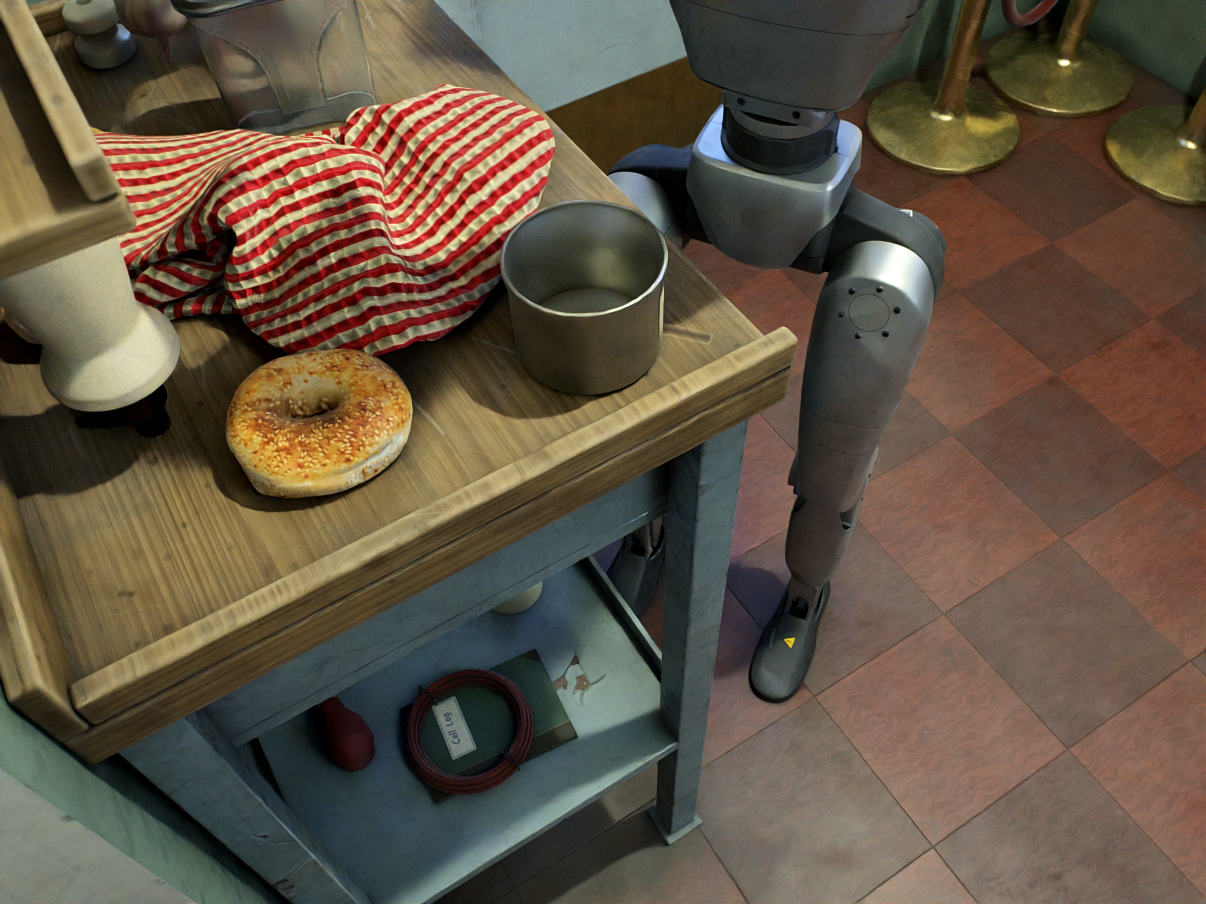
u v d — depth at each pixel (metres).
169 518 0.536
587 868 1.246
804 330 1.760
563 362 0.553
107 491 0.548
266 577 0.513
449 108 0.646
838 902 1.213
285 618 0.489
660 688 1.044
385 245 0.578
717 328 0.603
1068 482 1.555
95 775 0.496
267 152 0.590
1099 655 1.387
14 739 0.416
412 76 0.766
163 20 0.730
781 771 1.308
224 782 0.586
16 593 0.458
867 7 0.677
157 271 0.603
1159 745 1.311
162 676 0.469
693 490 0.659
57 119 0.318
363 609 0.520
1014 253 1.854
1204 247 1.847
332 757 0.983
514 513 0.534
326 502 0.538
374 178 0.598
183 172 0.660
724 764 1.316
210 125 0.738
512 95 0.747
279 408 0.538
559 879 1.239
